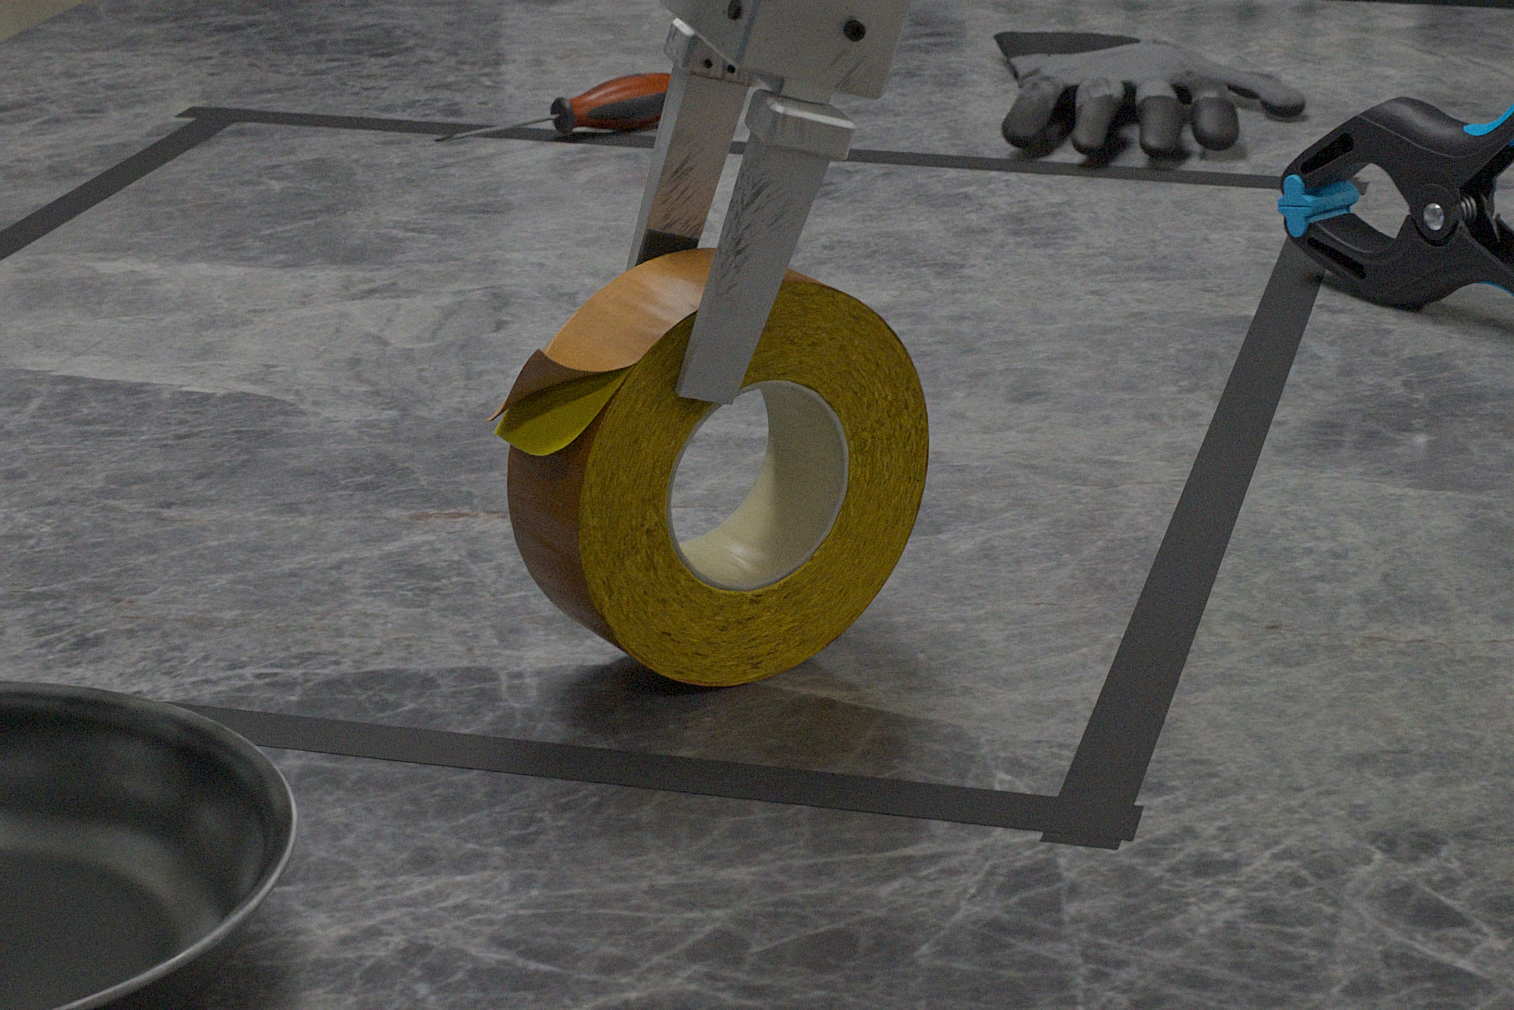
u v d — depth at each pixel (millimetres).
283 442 1212
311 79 1726
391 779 949
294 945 858
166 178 1550
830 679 1010
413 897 882
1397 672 1010
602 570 962
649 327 955
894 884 885
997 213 1480
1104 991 831
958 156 1569
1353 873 888
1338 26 1811
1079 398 1247
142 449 1207
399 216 1486
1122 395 1250
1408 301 1337
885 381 1002
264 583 1087
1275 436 1206
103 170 1564
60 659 1031
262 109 1669
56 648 1039
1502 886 880
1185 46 1772
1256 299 1358
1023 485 1162
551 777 948
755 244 933
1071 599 1066
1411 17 1830
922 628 1046
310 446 1208
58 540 1124
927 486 1162
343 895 883
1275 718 980
